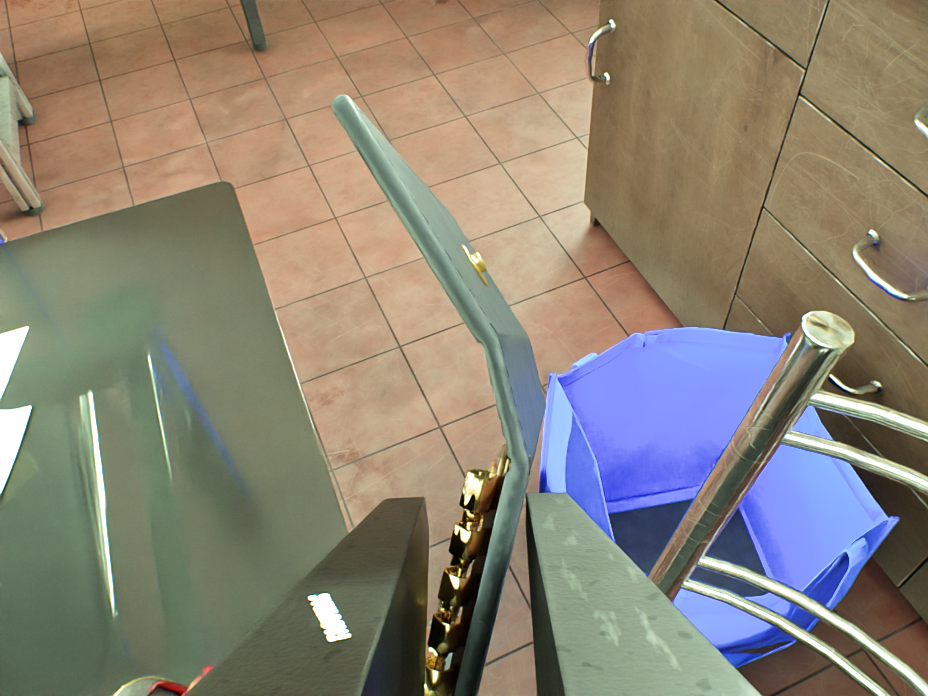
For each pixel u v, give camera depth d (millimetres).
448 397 1437
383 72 2084
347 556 99
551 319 1536
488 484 117
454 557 124
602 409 1113
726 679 64
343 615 80
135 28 2285
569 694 63
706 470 1277
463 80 2042
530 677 1132
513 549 1251
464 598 118
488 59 2094
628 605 80
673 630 74
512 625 1179
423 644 117
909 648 1130
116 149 1942
